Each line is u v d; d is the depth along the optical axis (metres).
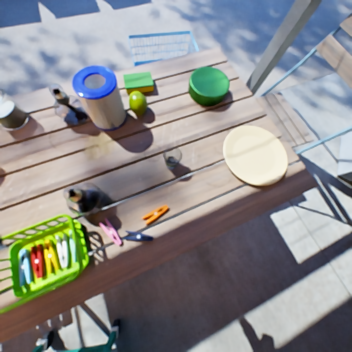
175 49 1.730
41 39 1.654
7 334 0.336
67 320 0.912
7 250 0.386
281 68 1.734
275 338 0.943
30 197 0.431
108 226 0.409
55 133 0.499
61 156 0.479
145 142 0.508
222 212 0.449
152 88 0.565
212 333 0.933
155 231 0.421
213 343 0.918
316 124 1.503
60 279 0.358
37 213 0.418
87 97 0.383
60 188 0.450
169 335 0.918
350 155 1.283
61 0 1.892
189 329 0.932
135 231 0.419
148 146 0.504
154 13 1.920
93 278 0.378
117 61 1.617
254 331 0.948
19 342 0.868
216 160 0.502
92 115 0.453
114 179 0.462
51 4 1.856
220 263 1.059
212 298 0.991
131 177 0.467
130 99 0.494
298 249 1.119
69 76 1.513
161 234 0.420
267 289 1.025
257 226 1.154
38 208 0.422
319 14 2.137
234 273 1.044
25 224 0.408
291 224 1.174
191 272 1.031
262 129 0.533
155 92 0.579
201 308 0.970
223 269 1.048
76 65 1.565
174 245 0.413
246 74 1.670
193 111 0.561
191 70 0.631
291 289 1.034
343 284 1.066
